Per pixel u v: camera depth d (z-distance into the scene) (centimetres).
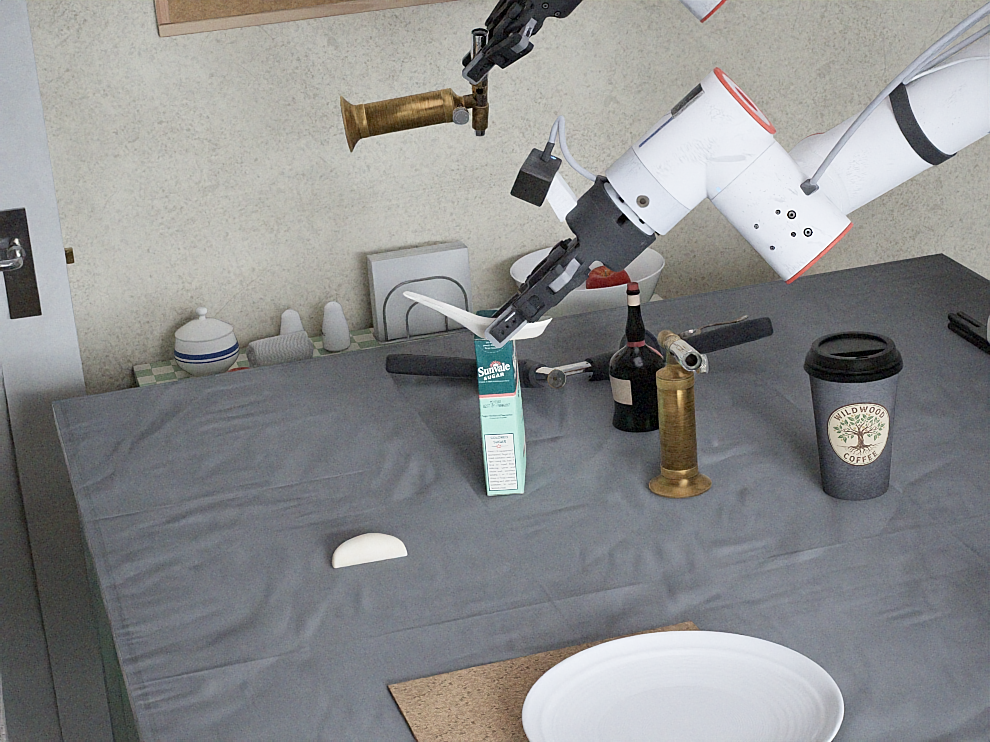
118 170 309.0
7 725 305.8
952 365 249.9
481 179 324.2
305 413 250.8
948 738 173.0
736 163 188.5
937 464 223.8
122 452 243.6
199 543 218.9
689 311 274.4
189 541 219.5
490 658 191.3
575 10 319.6
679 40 325.5
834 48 332.7
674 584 202.3
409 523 219.6
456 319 199.3
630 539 212.2
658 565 206.3
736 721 175.4
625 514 217.8
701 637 185.6
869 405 212.2
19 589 299.5
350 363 265.6
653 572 205.0
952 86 189.5
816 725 172.2
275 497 228.4
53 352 288.1
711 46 327.2
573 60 322.0
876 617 193.2
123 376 319.1
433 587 205.4
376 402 252.4
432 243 325.4
